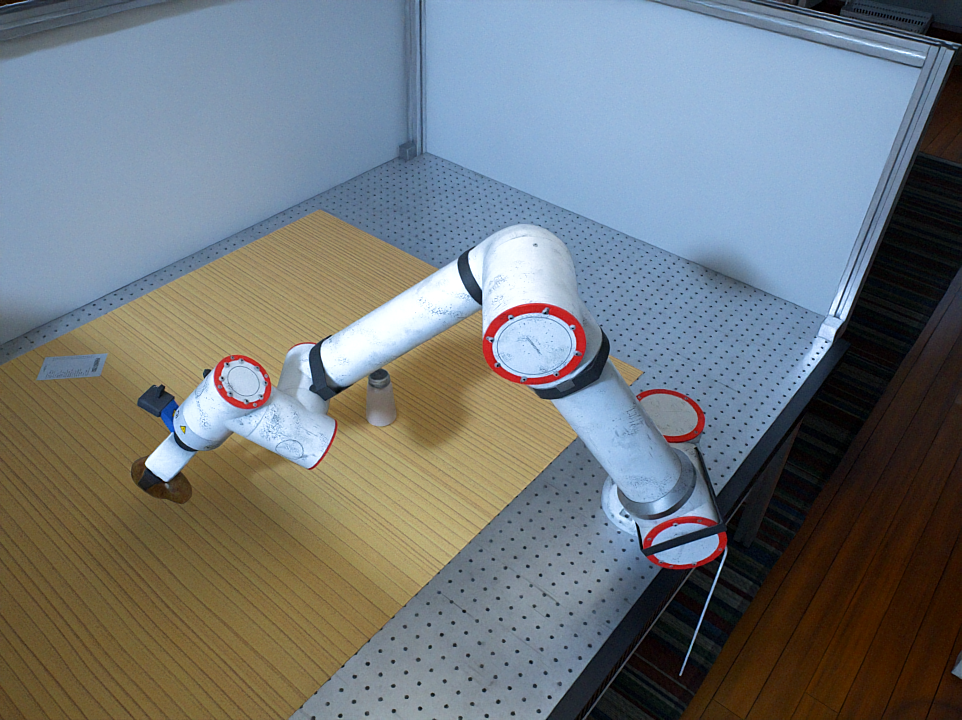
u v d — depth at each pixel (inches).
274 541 50.81
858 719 74.65
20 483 53.71
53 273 65.58
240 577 48.69
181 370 63.00
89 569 48.75
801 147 65.68
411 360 64.90
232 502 53.10
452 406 60.92
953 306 126.88
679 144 72.63
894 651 80.16
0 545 49.86
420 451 57.22
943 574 87.50
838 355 67.59
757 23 61.68
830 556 88.82
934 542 90.82
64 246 65.33
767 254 72.26
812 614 83.08
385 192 86.31
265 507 52.87
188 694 42.99
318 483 54.61
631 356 66.34
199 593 47.74
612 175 78.93
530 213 83.92
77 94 60.91
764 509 84.84
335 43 78.47
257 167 77.44
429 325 42.84
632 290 73.71
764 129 66.94
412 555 50.36
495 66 81.72
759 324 70.36
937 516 93.76
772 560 87.91
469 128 88.06
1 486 53.46
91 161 64.05
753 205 70.85
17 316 64.72
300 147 80.64
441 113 89.67
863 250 65.21
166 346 65.19
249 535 51.10
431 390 62.22
